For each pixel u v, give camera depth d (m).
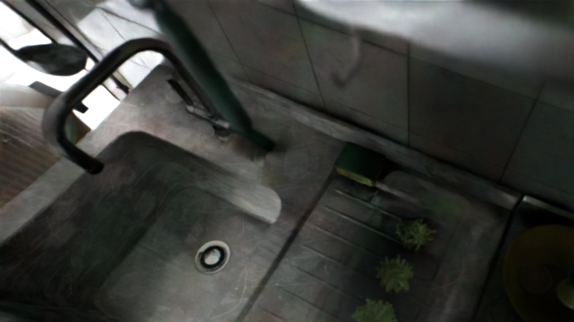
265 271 0.776
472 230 0.810
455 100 0.651
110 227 0.993
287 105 0.883
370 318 0.714
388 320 0.713
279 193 0.851
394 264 0.757
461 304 0.742
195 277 1.039
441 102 0.671
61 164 0.890
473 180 0.790
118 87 1.343
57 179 0.874
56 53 0.671
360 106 0.798
